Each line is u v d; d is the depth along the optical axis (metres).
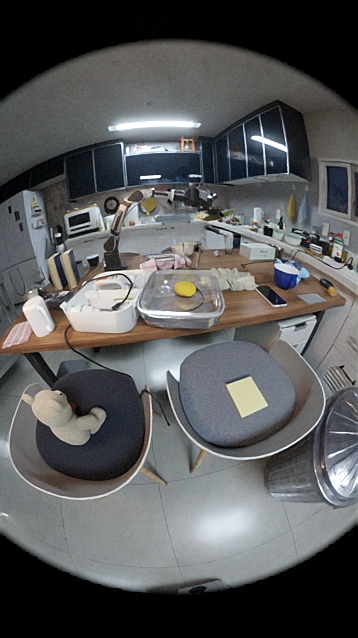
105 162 1.755
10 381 1.079
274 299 0.564
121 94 0.517
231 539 0.269
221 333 1.546
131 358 1.363
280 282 0.626
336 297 0.581
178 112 0.985
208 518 0.416
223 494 0.527
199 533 0.338
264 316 0.512
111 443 0.417
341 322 0.661
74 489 0.228
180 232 2.431
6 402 0.890
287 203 1.365
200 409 0.513
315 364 0.886
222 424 0.460
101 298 0.571
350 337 0.598
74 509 0.392
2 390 0.977
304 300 0.564
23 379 1.124
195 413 0.503
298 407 0.447
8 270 1.985
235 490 0.533
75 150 1.485
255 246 0.971
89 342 0.467
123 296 0.553
